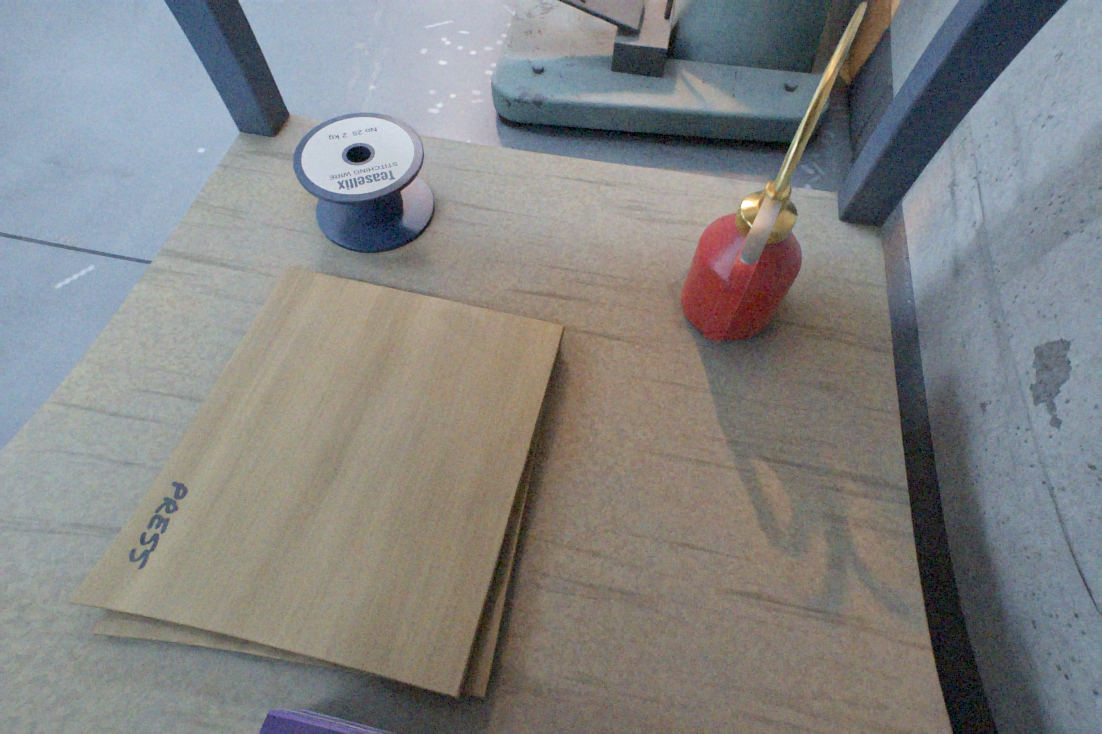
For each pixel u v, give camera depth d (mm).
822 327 509
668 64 946
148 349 495
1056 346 454
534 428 436
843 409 471
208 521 401
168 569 386
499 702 371
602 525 424
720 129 915
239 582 382
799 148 391
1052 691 426
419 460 422
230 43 543
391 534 397
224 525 400
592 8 886
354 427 435
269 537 396
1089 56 515
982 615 478
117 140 933
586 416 467
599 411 469
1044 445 446
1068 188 484
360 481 415
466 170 601
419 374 457
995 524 477
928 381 596
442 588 380
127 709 373
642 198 584
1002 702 459
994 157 573
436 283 531
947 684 509
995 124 586
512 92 913
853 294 527
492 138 951
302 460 422
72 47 1025
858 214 558
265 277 533
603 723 366
